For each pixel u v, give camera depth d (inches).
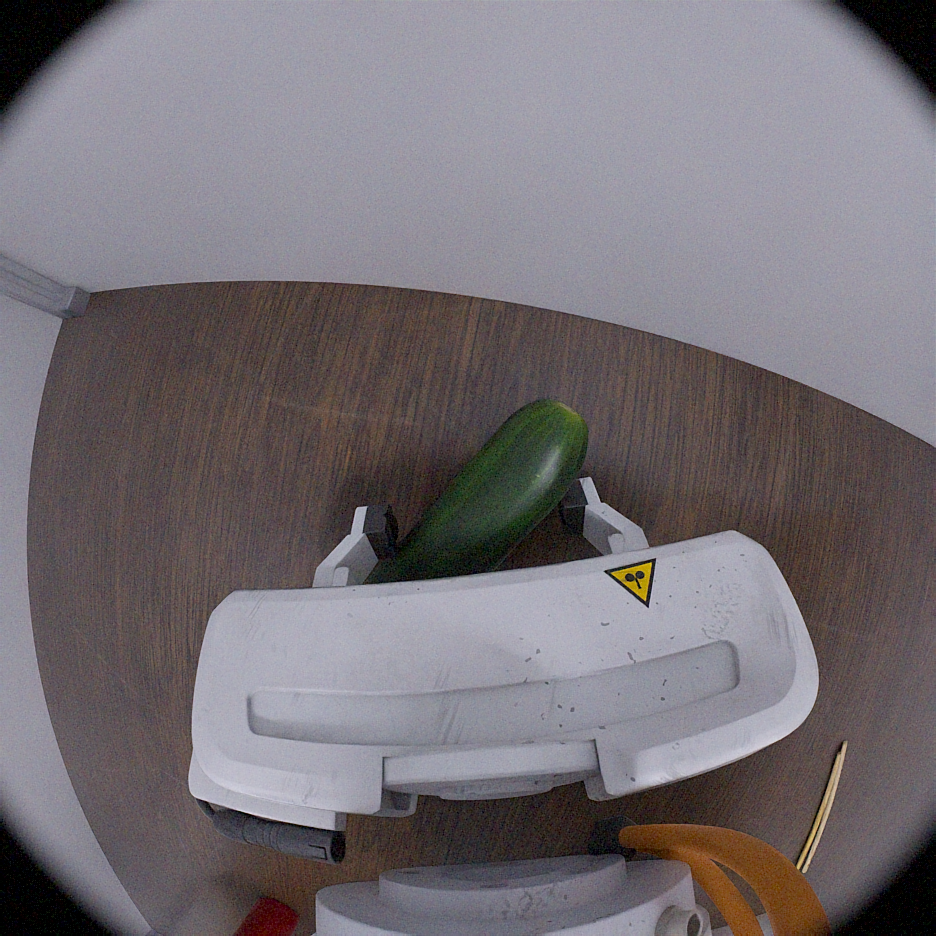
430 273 8.80
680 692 3.43
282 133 4.30
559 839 8.59
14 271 6.89
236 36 2.24
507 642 4.15
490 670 3.92
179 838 9.25
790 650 3.14
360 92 3.57
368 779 3.08
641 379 9.30
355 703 3.84
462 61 3.01
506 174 5.05
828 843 7.35
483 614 4.45
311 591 4.97
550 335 9.51
